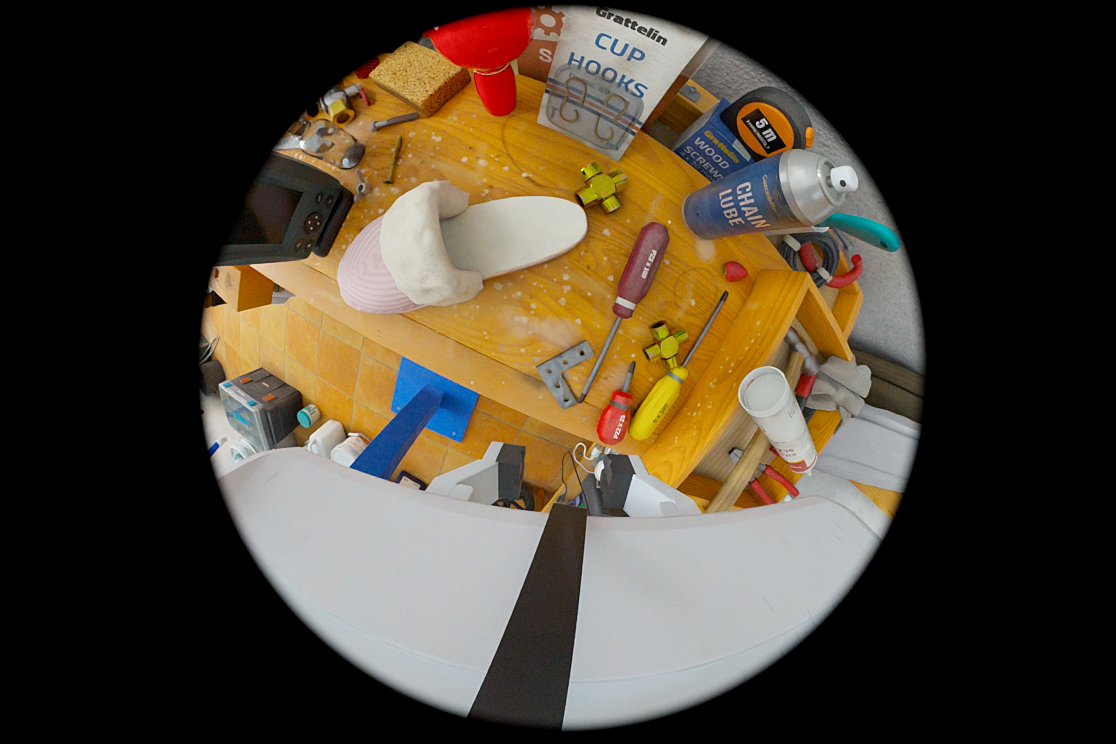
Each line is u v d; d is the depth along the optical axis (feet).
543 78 0.522
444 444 4.238
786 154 0.283
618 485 0.289
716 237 0.679
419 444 4.211
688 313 0.843
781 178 0.309
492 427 4.170
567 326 0.831
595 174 0.608
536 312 0.808
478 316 0.797
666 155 0.642
